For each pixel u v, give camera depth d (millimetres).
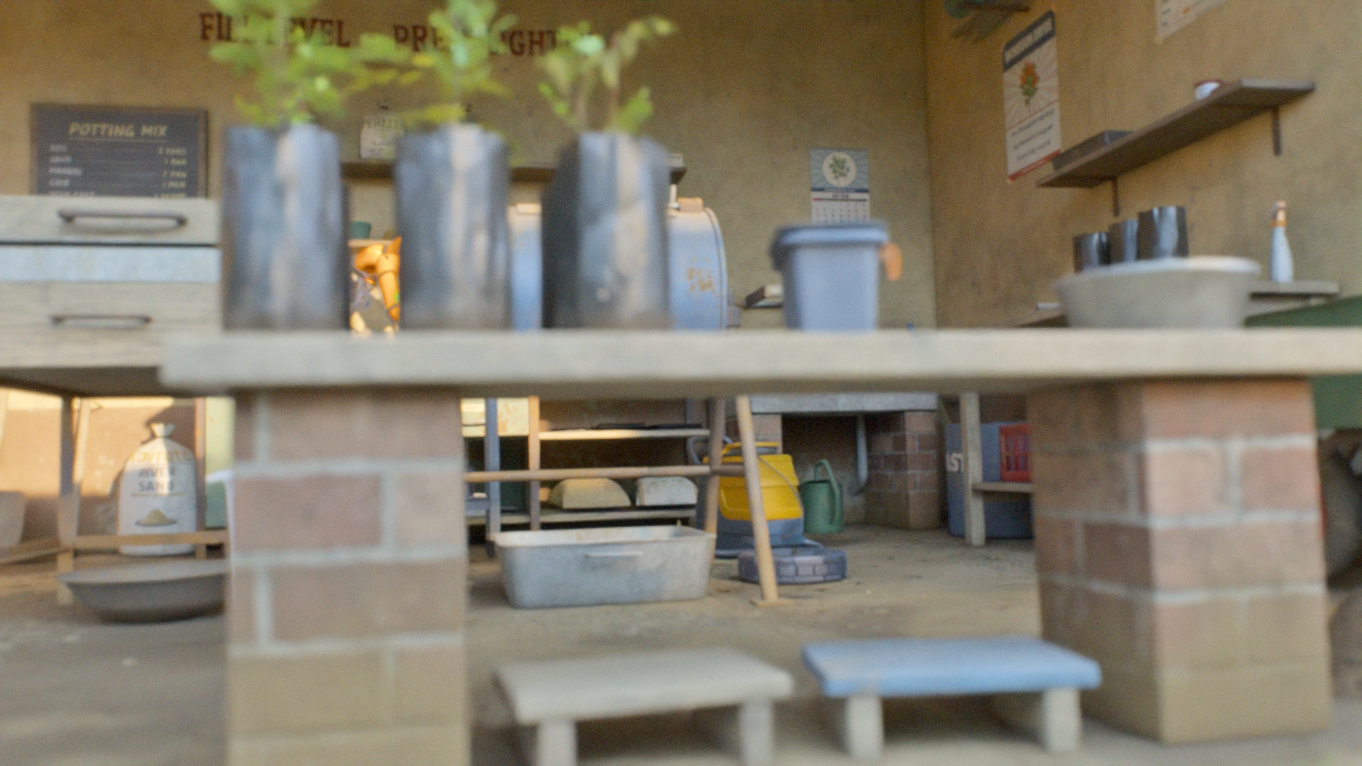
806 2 5300
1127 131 3560
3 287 2071
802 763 1164
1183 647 1201
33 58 4585
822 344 1101
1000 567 3044
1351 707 1344
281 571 1021
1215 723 1202
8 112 4550
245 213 1025
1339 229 2867
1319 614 1238
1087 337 1161
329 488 1035
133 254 2132
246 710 1006
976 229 4890
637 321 1090
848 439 5181
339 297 1068
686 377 1074
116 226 2245
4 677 1789
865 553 3600
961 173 5029
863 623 2114
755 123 5203
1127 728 1254
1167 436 1216
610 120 1198
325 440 1037
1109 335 1167
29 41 4586
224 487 3961
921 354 1122
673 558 2508
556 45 5037
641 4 5133
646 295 1095
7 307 2069
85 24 4635
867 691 1165
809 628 2071
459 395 1066
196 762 1234
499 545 2447
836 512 4517
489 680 1657
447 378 1026
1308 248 2973
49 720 1466
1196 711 1199
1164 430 1216
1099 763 1135
